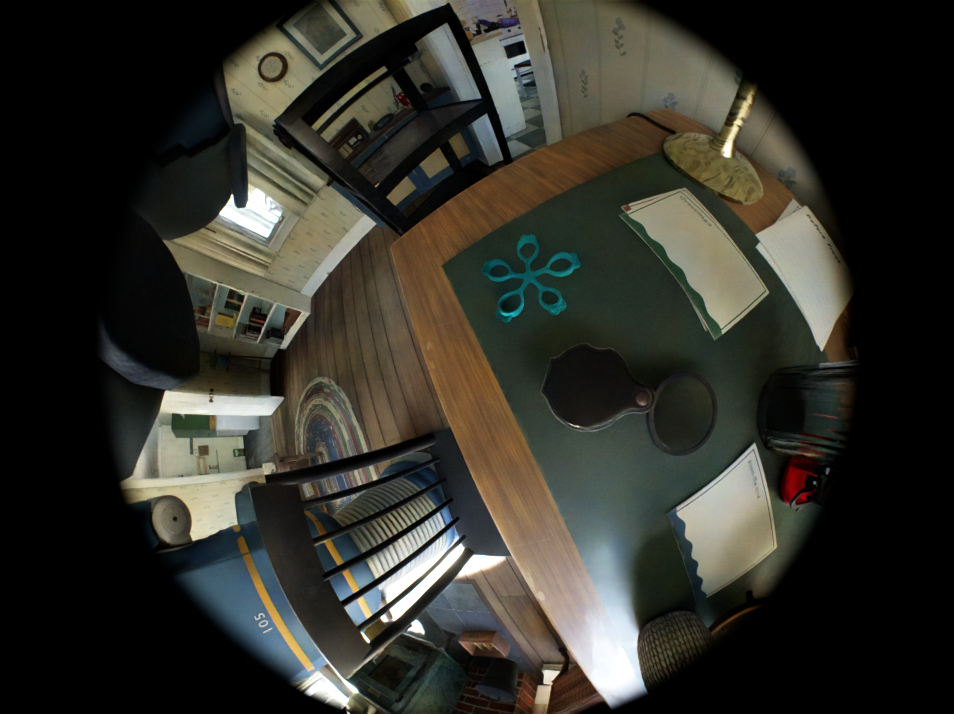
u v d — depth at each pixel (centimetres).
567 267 16.5
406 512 59.5
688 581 5.7
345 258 180.1
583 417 12.7
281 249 133.8
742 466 6.9
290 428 177.4
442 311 20.9
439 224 24.1
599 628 7.2
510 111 105.4
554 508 13.2
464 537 41.1
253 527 22.5
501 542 38.2
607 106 24.6
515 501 14.5
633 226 14.2
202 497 73.7
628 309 13.9
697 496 8.3
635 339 13.3
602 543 10.7
